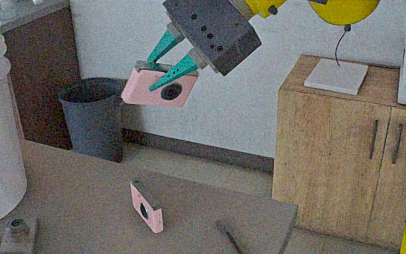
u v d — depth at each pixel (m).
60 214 0.884
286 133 1.917
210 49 0.584
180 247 0.796
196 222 0.854
